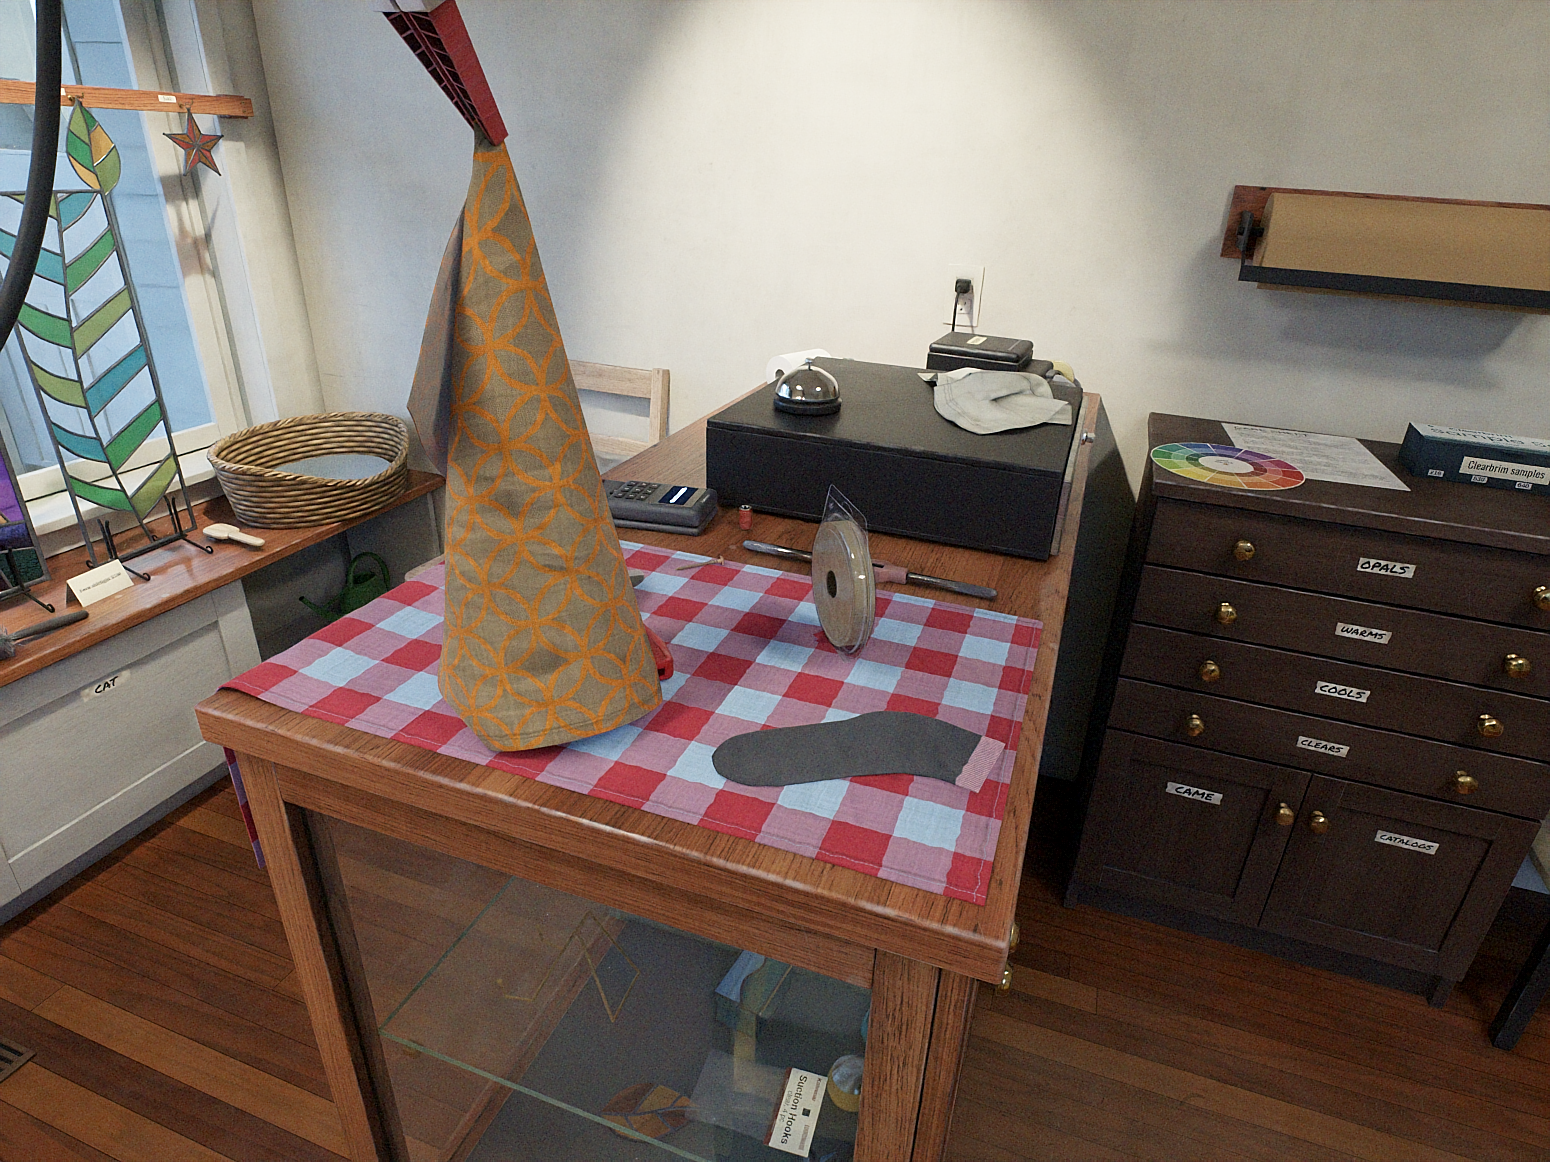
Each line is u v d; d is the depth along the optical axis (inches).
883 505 39.29
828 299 71.86
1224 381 64.74
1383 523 48.72
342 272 86.29
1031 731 26.72
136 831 69.38
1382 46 54.42
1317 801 56.98
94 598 64.14
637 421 82.08
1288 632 53.39
